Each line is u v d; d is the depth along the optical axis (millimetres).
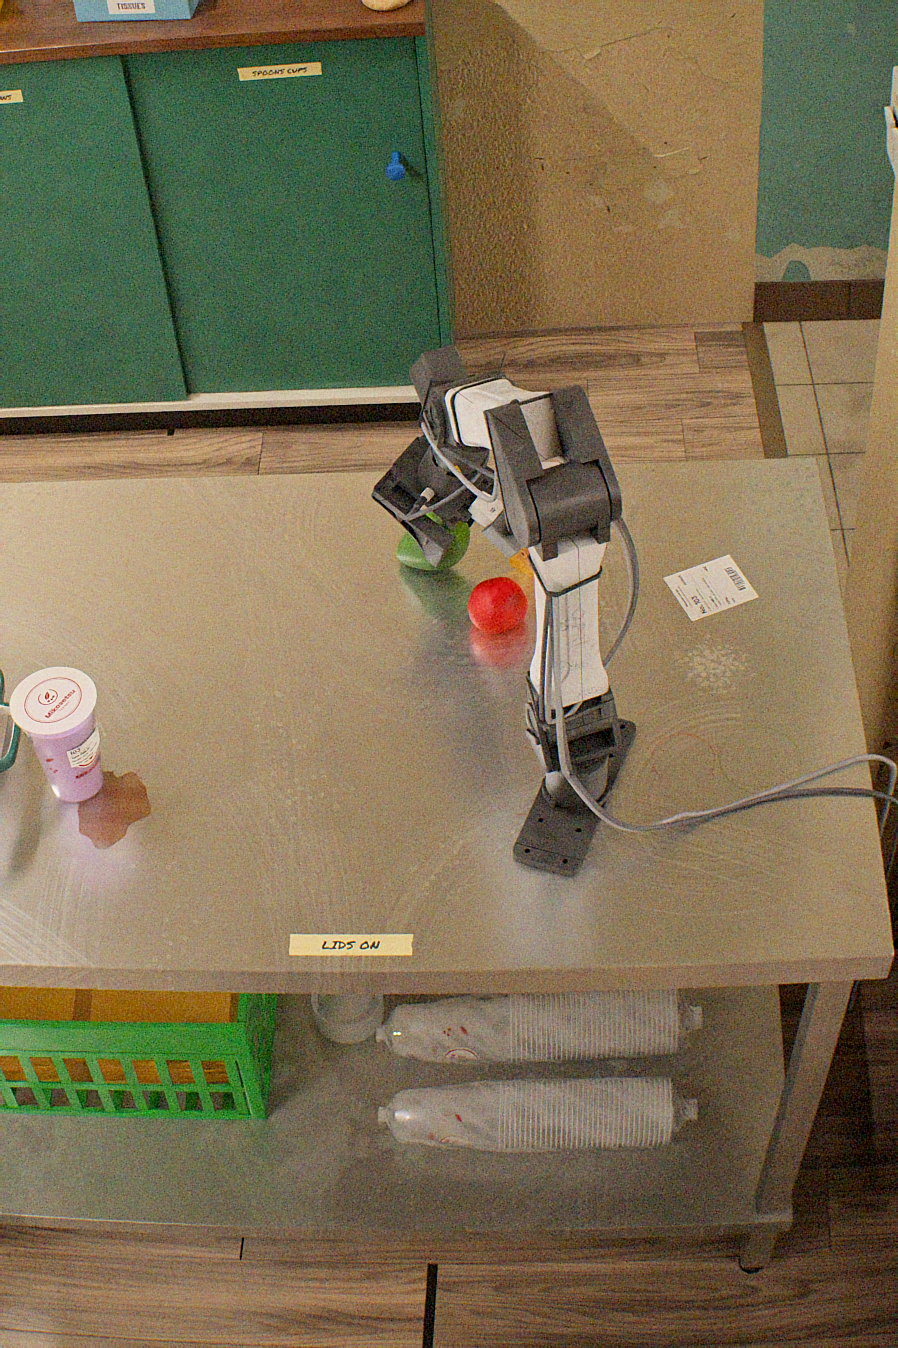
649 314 3669
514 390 1713
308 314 3425
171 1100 2327
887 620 2273
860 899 1685
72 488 2307
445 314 3353
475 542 2129
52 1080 2408
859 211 3424
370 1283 2328
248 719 1991
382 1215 2201
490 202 3540
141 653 2087
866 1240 2224
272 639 2071
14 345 3539
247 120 3155
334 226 3283
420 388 1940
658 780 1838
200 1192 2268
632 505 2130
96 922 1827
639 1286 2249
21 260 3398
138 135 3204
